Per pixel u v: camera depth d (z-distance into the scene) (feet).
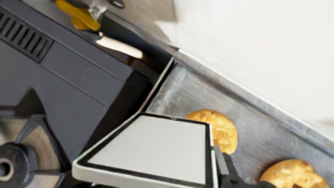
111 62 1.521
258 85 1.090
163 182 0.455
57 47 1.550
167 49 1.339
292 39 0.591
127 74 1.509
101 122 1.496
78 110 1.511
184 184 0.462
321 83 0.720
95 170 0.467
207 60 1.185
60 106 1.519
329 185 1.261
